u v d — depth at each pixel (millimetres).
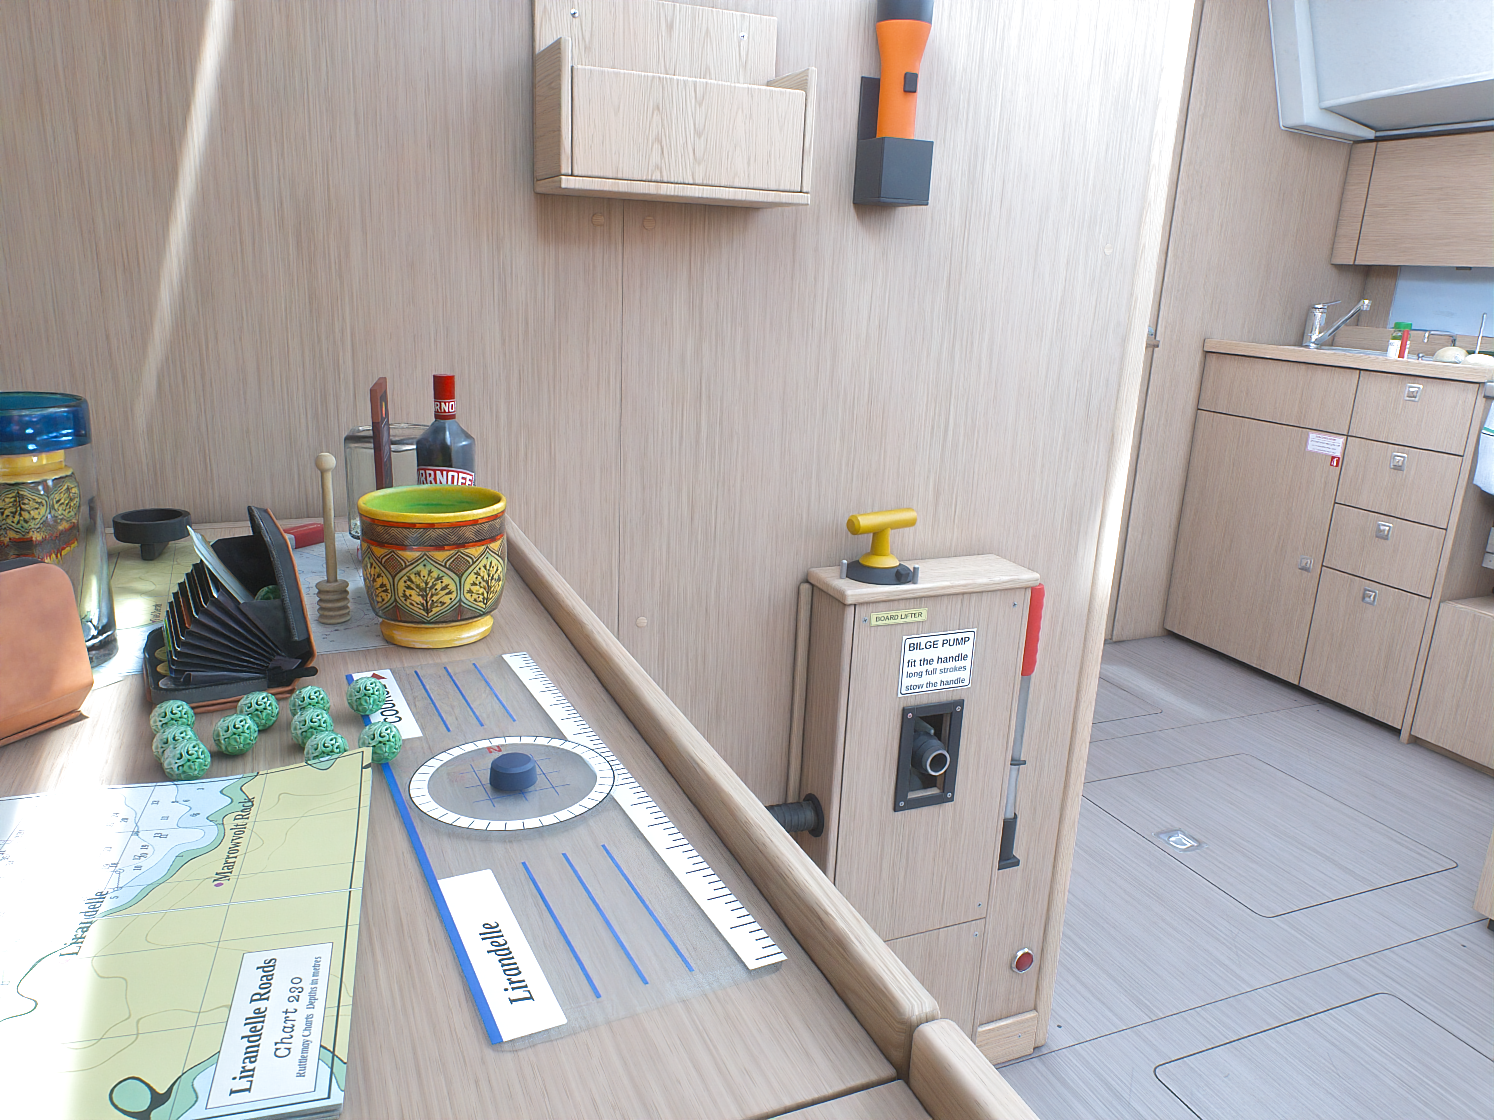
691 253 1034
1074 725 1401
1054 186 1175
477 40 912
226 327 894
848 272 1105
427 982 358
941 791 1229
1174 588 3294
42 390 855
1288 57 2905
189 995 338
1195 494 3193
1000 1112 287
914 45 1015
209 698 551
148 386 883
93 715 546
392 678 602
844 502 1176
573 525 1060
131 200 845
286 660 573
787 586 1175
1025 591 1200
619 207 996
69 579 517
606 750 526
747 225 1049
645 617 1117
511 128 941
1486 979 1743
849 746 1159
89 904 380
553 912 394
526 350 997
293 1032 324
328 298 919
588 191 902
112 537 868
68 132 817
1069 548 1321
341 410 947
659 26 957
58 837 421
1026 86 1129
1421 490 2557
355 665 626
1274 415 2921
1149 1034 1581
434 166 924
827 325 1111
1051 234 1190
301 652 576
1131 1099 1454
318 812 449
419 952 373
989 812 1267
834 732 1153
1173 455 3180
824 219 1079
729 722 1192
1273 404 2922
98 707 555
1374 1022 1629
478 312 971
